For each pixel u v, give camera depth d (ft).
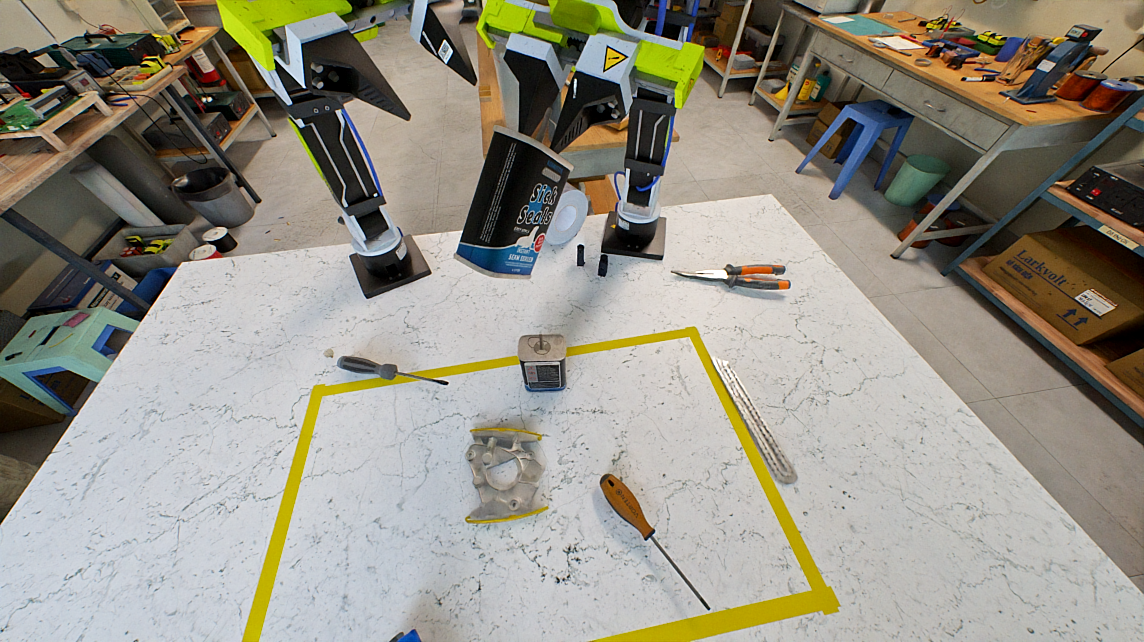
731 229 2.881
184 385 2.080
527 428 1.902
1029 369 5.287
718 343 2.217
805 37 10.346
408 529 1.624
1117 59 5.025
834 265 2.620
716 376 2.077
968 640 1.383
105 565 1.559
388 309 2.411
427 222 7.545
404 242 2.749
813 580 1.496
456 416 1.947
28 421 4.793
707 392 2.018
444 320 2.349
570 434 1.880
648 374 2.091
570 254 2.723
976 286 5.993
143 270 6.503
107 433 1.913
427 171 8.757
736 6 11.319
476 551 1.570
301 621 1.435
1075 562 1.530
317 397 2.023
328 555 1.568
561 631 1.407
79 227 6.410
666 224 2.929
